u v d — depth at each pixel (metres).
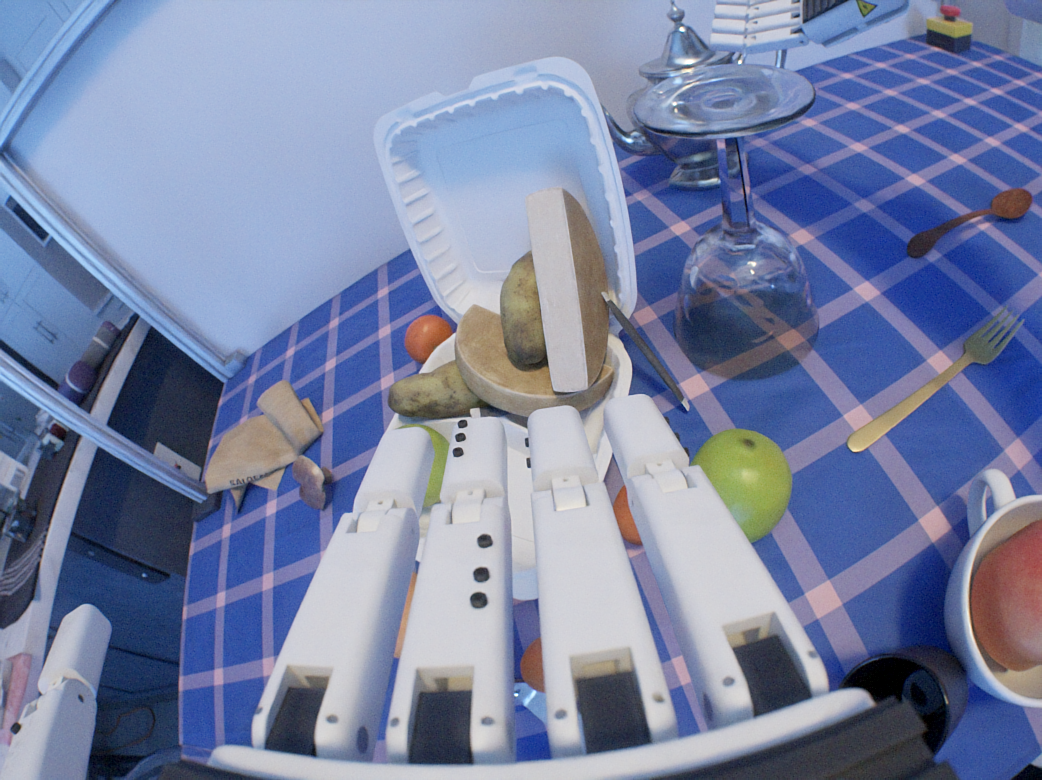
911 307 0.288
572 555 0.067
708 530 0.066
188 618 0.414
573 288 0.288
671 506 0.073
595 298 0.317
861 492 0.240
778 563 0.242
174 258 0.541
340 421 0.491
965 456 0.215
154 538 0.613
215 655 0.367
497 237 0.385
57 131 0.341
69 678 0.052
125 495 0.593
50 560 0.371
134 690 1.207
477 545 0.072
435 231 0.396
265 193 0.529
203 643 0.383
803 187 0.411
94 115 0.355
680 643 0.057
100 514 0.527
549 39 0.485
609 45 0.505
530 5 0.446
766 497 0.214
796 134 0.468
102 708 1.336
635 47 0.512
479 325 0.367
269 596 0.386
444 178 0.368
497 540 0.074
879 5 0.177
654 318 0.393
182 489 0.484
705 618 0.051
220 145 0.460
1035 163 0.284
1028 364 0.215
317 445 0.485
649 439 0.095
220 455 0.477
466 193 0.369
